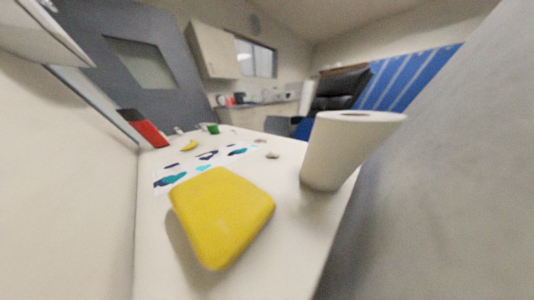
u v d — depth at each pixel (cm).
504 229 6.6
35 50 29.7
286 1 164.3
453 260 7.6
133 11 95.9
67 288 11.0
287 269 14.6
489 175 8.7
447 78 28.0
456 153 12.6
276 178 31.1
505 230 6.5
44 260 11.1
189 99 153.8
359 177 46.2
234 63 161.0
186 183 22.8
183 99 149.2
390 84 235.6
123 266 16.2
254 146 52.8
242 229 14.0
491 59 17.3
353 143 15.1
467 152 11.5
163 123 146.7
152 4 110.3
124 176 33.1
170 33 115.3
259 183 29.7
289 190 26.8
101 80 101.1
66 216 15.0
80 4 80.9
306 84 270.4
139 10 97.6
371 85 254.3
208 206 17.4
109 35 93.7
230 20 157.6
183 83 141.3
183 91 145.1
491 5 159.1
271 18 194.7
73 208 16.4
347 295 13.9
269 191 26.9
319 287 20.9
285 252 16.2
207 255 12.0
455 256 7.7
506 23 19.7
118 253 16.9
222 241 13.0
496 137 10.0
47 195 15.0
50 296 10.0
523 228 6.0
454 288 6.9
